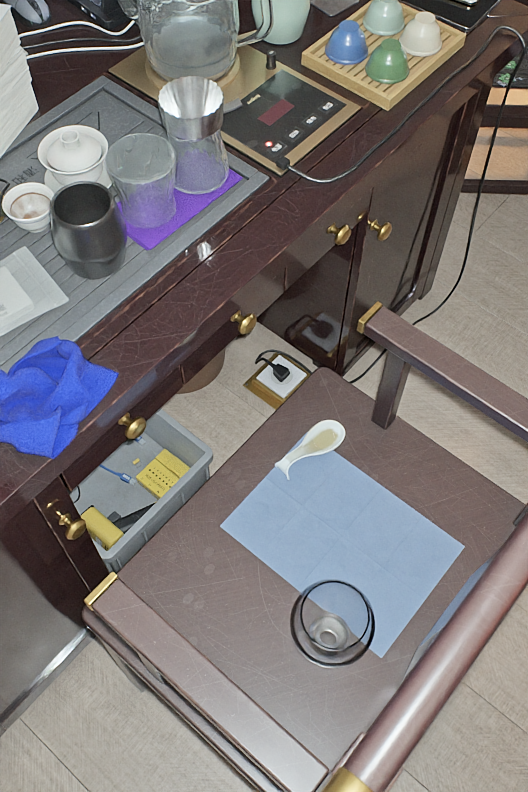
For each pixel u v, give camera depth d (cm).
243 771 100.0
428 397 182.4
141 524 147.7
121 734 144.6
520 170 221.0
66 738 144.2
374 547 115.3
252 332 191.6
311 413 127.0
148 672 106.0
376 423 125.5
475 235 208.3
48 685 145.4
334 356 175.9
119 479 169.6
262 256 108.7
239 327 114.6
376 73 124.7
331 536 116.1
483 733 145.1
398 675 106.0
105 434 106.0
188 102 109.2
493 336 191.4
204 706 81.6
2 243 110.0
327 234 126.2
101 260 102.3
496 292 198.4
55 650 140.1
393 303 181.9
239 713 81.3
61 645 141.1
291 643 108.1
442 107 125.3
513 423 99.6
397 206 146.6
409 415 179.8
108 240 100.7
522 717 146.6
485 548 115.4
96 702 147.4
